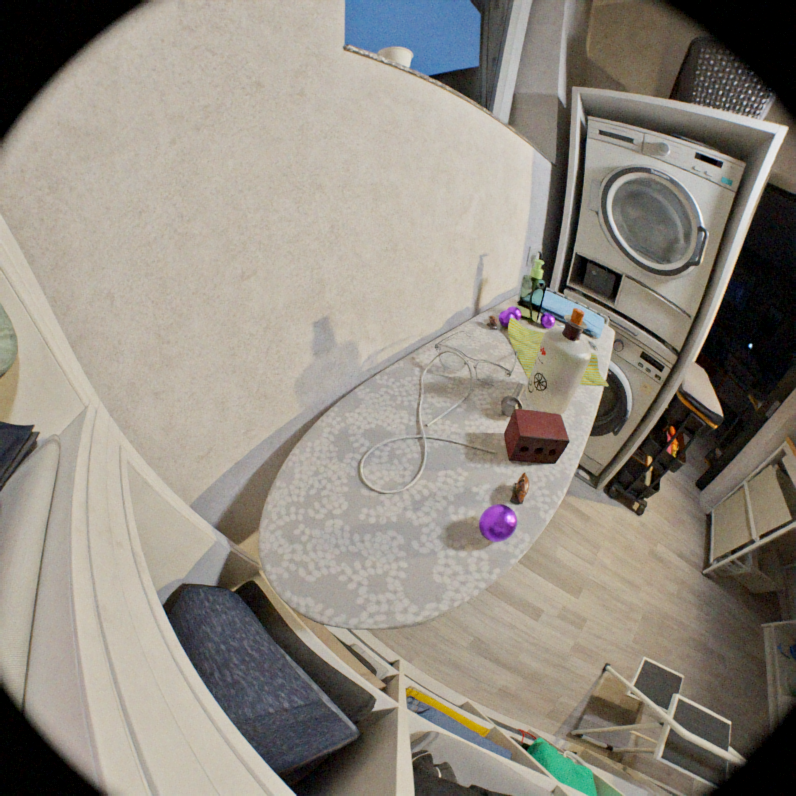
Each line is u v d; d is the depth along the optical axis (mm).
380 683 357
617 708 342
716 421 576
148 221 114
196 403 272
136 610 51
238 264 231
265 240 238
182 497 297
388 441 375
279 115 129
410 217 375
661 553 892
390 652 738
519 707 508
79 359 110
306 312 343
